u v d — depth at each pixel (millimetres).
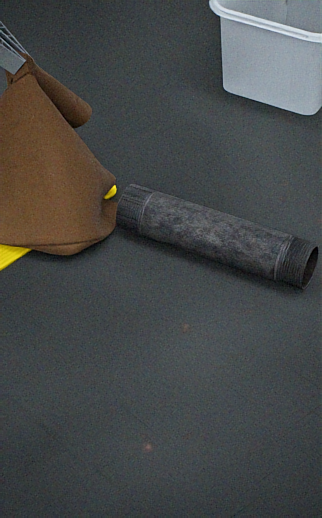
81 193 1159
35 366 1068
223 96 1374
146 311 1121
